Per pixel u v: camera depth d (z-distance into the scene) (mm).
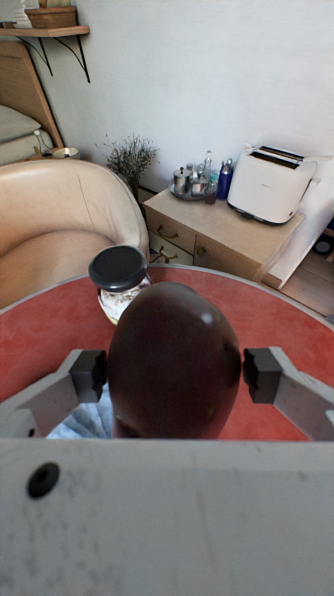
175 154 1104
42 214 814
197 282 367
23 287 705
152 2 762
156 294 88
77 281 378
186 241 896
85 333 316
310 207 826
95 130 1425
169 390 71
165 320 78
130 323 83
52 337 314
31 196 756
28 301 355
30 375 282
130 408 75
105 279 230
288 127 720
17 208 762
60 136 1786
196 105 880
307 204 827
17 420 61
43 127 1765
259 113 751
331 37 547
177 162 1127
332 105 619
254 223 817
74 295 359
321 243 1286
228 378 81
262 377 78
